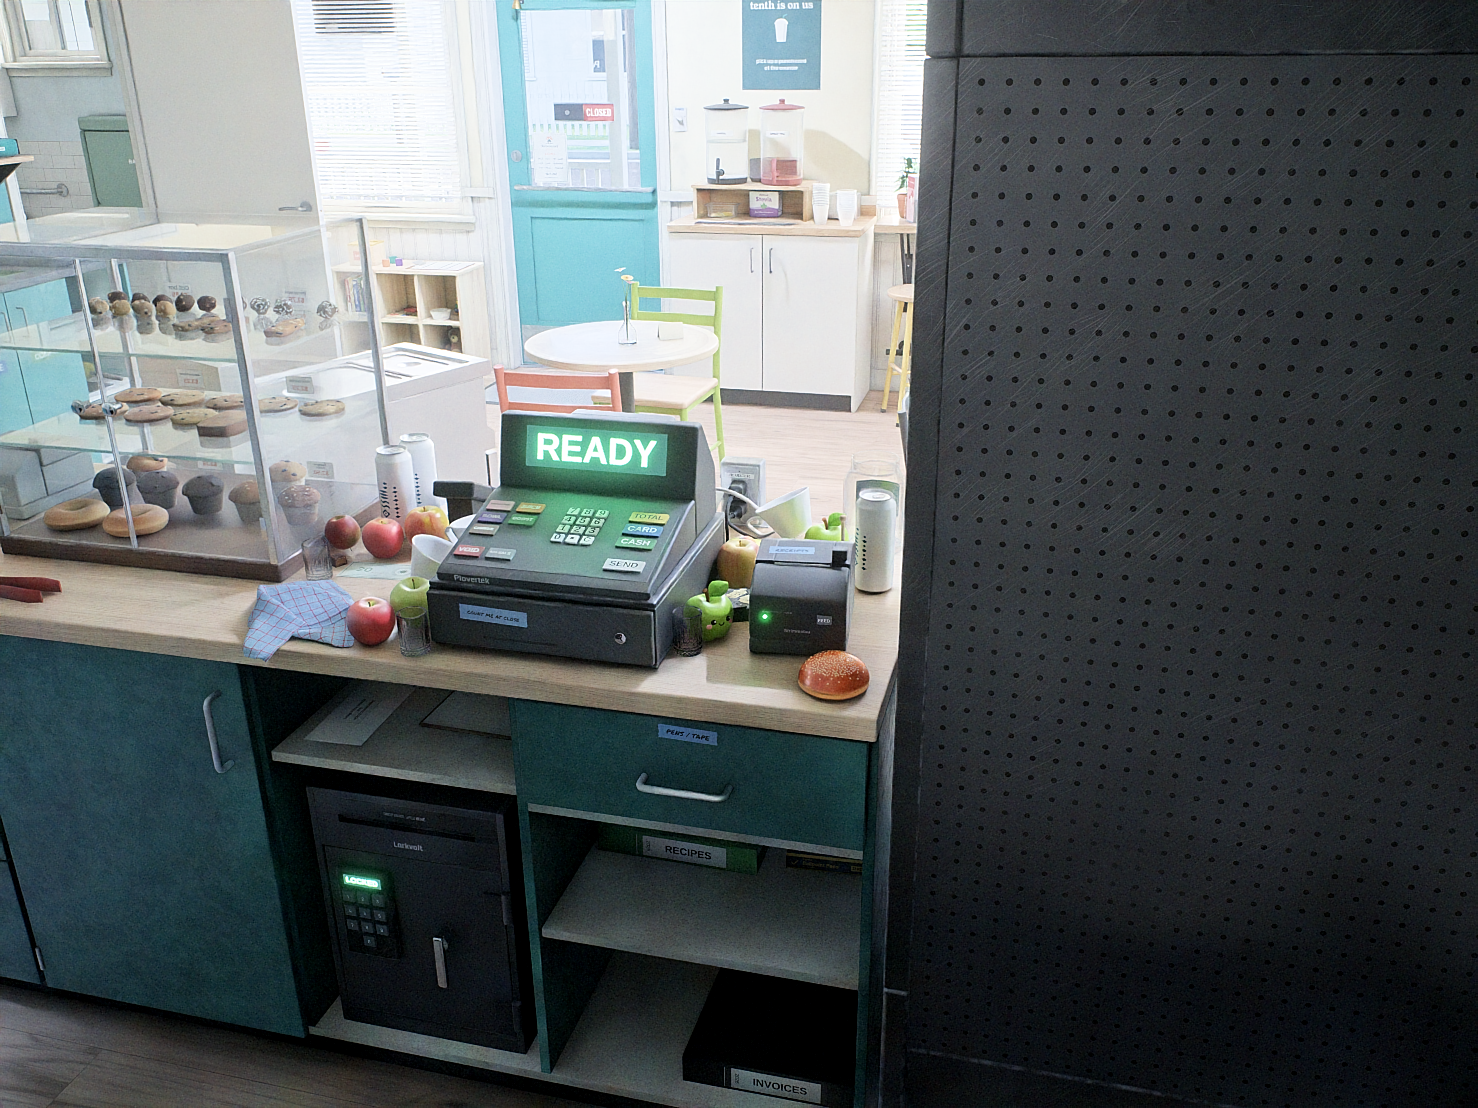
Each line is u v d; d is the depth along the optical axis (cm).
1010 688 165.7
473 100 675.9
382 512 236.4
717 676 185.7
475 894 213.0
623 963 245.8
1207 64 133.0
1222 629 155.5
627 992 238.4
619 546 192.4
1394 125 130.8
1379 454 143.2
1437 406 139.8
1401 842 159.9
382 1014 229.5
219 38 600.8
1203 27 131.9
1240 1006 174.8
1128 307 144.2
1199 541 152.1
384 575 221.4
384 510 235.6
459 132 683.5
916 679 168.7
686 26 633.9
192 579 220.9
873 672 186.3
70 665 210.2
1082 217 141.8
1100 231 141.9
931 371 152.7
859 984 195.4
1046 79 137.5
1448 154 130.5
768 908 213.4
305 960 226.0
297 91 600.7
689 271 630.1
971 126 141.2
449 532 229.9
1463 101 128.4
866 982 194.9
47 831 226.9
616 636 184.9
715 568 214.6
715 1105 213.1
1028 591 160.0
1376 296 137.2
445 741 212.3
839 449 583.1
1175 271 141.5
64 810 223.7
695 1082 217.7
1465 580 145.9
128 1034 246.1
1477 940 162.2
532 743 191.8
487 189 690.2
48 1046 243.4
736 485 235.6
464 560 192.8
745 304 629.1
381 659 192.0
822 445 589.0
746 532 238.7
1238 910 169.4
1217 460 148.0
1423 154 131.1
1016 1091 190.3
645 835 225.2
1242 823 164.5
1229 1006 175.3
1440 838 158.4
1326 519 147.4
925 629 165.7
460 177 693.2
